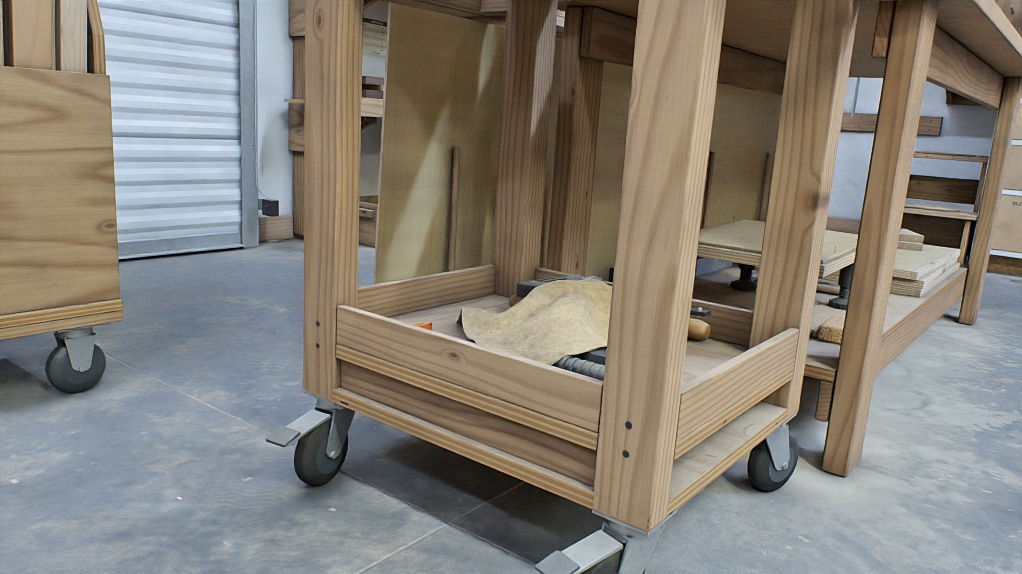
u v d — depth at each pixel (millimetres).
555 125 1491
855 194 4028
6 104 1089
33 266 1155
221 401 1273
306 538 886
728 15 1308
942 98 3728
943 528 1006
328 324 961
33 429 1123
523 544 903
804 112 946
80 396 1256
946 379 1656
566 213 1378
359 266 2447
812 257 972
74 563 810
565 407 753
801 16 934
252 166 2599
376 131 3114
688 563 885
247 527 901
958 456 1245
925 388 1584
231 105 2520
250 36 2507
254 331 1676
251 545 864
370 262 2523
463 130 1285
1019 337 2076
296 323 1759
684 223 651
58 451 1059
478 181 1344
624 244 686
